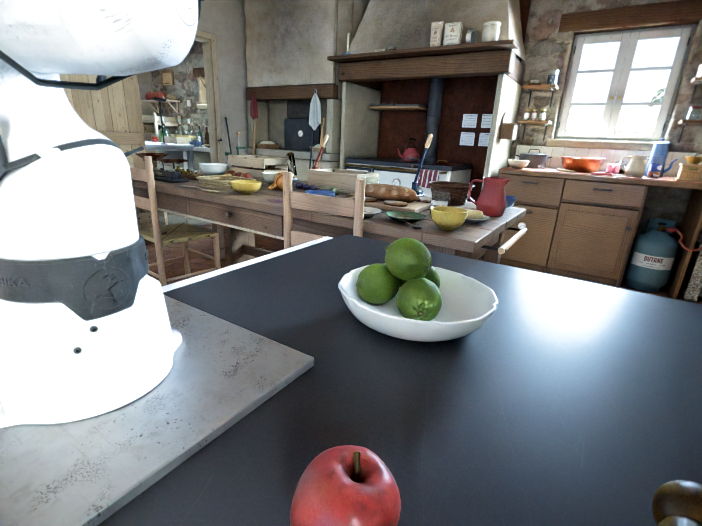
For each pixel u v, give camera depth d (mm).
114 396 336
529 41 3524
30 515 242
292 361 422
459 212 1384
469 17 3164
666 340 537
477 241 1223
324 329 522
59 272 294
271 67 4292
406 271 530
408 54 3303
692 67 2956
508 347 498
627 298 686
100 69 280
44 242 287
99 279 311
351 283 600
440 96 3861
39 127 282
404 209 1624
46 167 274
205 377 387
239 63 4458
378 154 4617
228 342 454
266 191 2079
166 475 289
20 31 250
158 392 362
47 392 314
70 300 302
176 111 6538
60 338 309
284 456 311
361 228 1383
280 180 2114
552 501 283
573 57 3421
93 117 3241
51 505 249
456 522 264
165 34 265
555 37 3401
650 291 3029
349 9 3886
